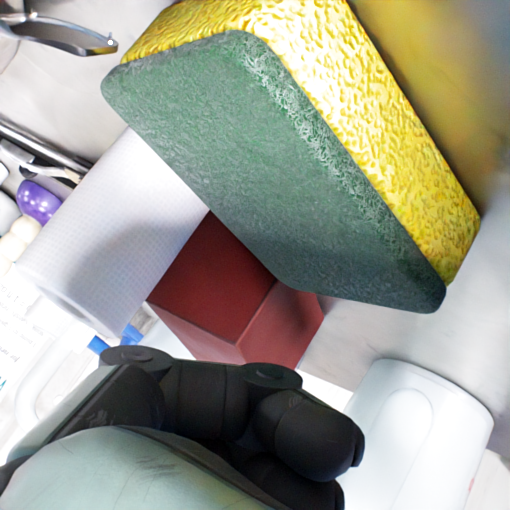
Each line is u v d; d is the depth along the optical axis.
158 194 0.220
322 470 0.113
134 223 0.215
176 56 0.137
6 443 0.761
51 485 0.074
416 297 0.168
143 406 0.112
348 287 0.188
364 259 0.166
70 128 0.299
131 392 0.112
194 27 0.143
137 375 0.119
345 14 0.137
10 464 0.084
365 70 0.142
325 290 0.200
